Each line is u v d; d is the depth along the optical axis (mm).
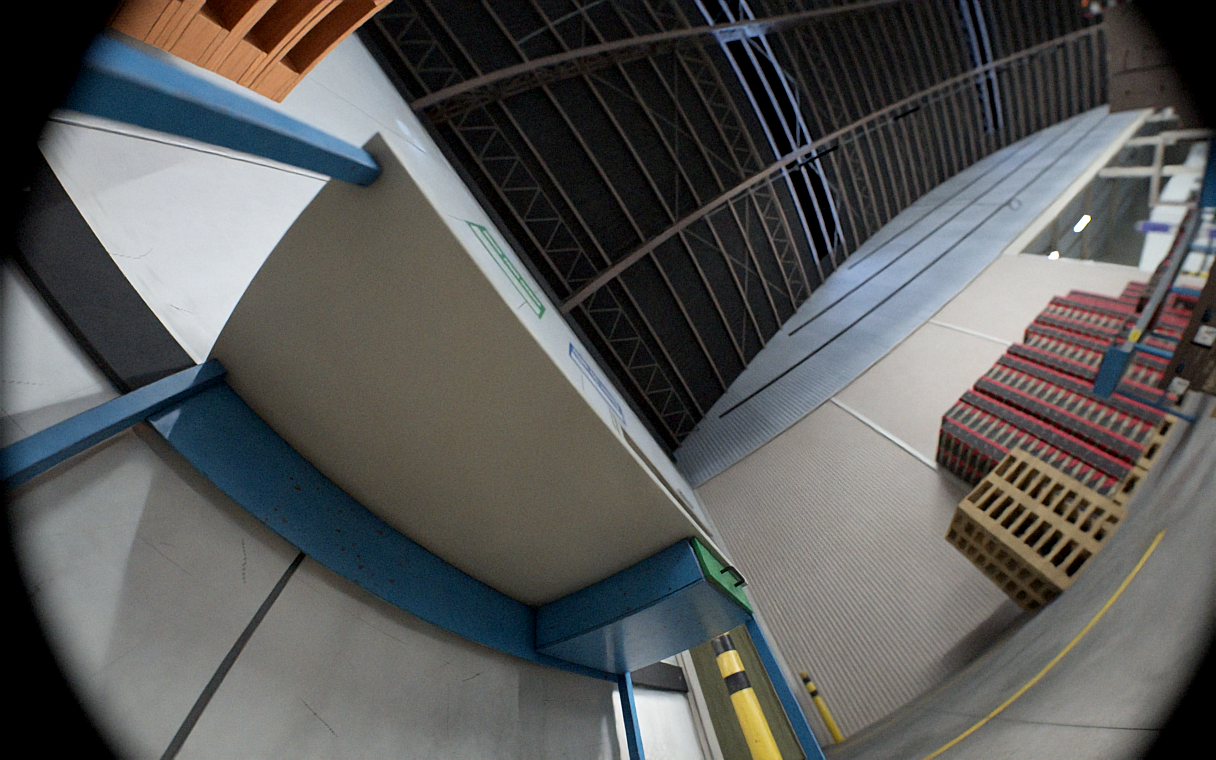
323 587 397
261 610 287
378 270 380
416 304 414
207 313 394
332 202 322
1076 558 1464
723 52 7144
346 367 425
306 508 423
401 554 559
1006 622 2116
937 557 3250
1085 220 5703
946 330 5986
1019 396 3154
